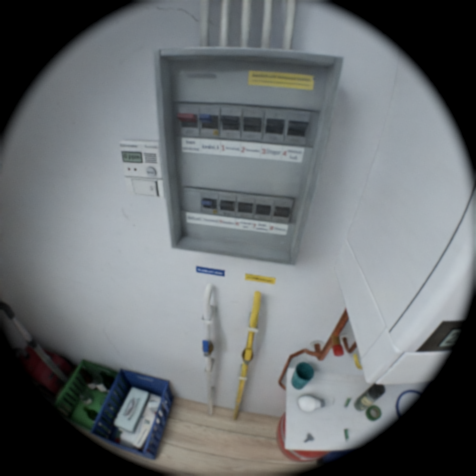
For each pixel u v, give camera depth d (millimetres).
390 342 282
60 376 1127
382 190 364
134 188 505
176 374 1091
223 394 1136
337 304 638
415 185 275
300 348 786
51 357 1199
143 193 508
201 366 988
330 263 565
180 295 733
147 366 1105
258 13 321
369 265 381
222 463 986
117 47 378
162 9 333
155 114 441
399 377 297
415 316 243
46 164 548
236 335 803
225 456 1020
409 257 274
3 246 801
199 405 1254
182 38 359
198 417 1194
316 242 539
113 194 564
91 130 479
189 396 1245
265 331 761
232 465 978
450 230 205
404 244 288
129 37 366
